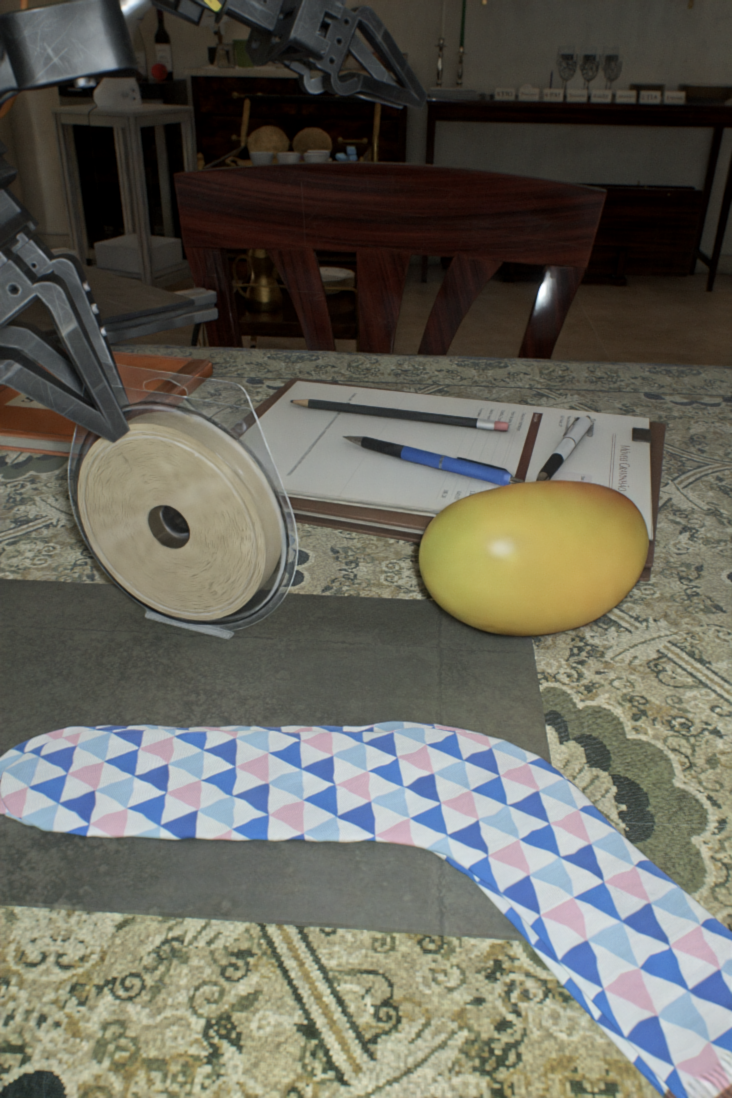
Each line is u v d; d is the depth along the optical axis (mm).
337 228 1072
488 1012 295
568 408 779
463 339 3567
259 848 350
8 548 553
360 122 3994
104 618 485
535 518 422
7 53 345
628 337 3629
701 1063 277
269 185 1062
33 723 410
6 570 531
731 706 433
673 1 4094
